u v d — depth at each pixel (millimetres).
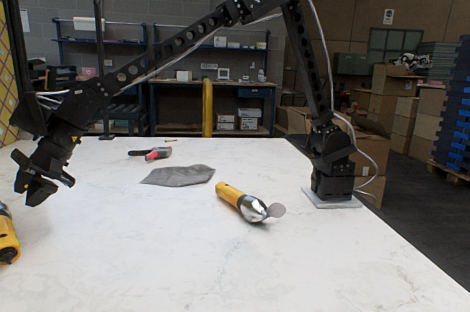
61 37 4489
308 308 463
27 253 565
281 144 1428
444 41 7929
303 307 464
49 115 574
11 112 1259
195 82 4183
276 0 620
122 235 636
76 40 4267
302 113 3988
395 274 548
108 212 729
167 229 666
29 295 466
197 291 488
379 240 656
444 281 536
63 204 759
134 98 4860
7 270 518
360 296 492
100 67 1305
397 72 5243
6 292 471
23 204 750
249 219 703
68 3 4381
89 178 930
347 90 7968
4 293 468
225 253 590
